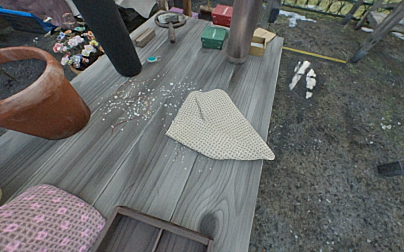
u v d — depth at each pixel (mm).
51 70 227
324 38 2065
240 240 232
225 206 256
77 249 209
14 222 172
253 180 281
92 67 421
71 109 276
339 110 1386
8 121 215
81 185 262
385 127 1309
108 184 266
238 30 369
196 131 319
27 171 269
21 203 192
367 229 899
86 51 923
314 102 1422
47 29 1805
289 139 1196
